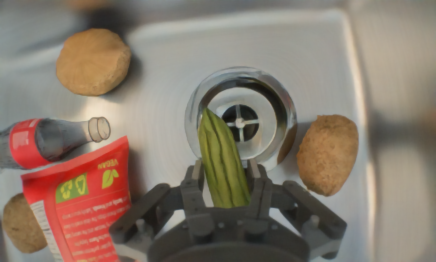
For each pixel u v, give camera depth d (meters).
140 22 0.207
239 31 0.220
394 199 0.179
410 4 0.129
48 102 0.216
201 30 0.218
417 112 0.145
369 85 0.201
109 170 0.171
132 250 0.106
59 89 0.217
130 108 0.217
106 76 0.179
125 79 0.218
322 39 0.220
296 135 0.217
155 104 0.217
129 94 0.217
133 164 0.215
